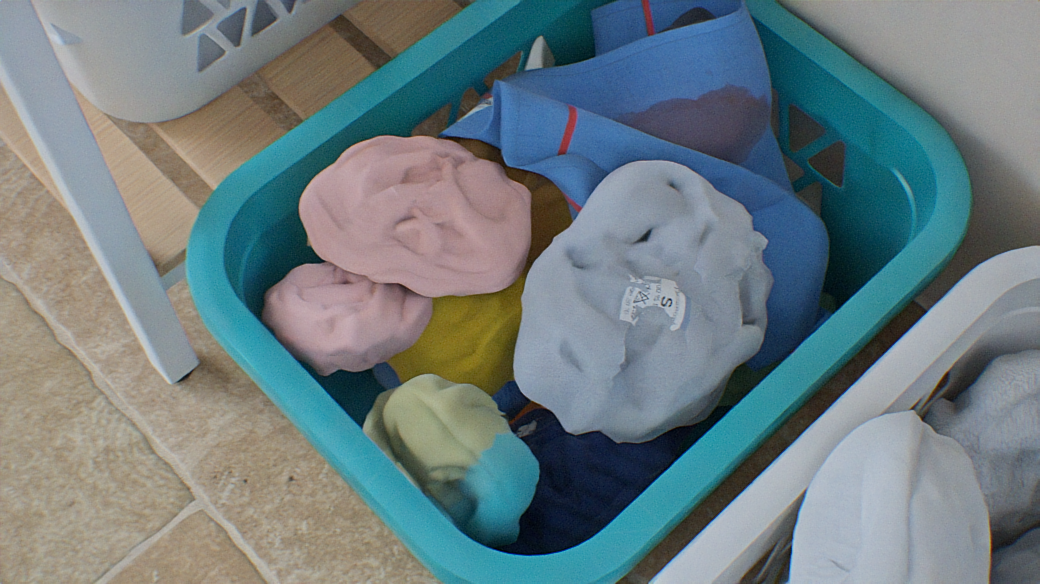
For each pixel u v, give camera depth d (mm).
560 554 707
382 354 803
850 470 700
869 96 864
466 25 894
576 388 763
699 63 857
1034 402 788
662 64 875
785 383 756
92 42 884
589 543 710
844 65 876
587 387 762
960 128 877
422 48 884
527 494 748
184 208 968
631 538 709
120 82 937
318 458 1042
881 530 648
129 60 910
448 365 836
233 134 1003
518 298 836
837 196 938
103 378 1080
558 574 699
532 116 825
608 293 764
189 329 1102
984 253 938
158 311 977
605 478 829
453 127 874
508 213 805
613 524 715
